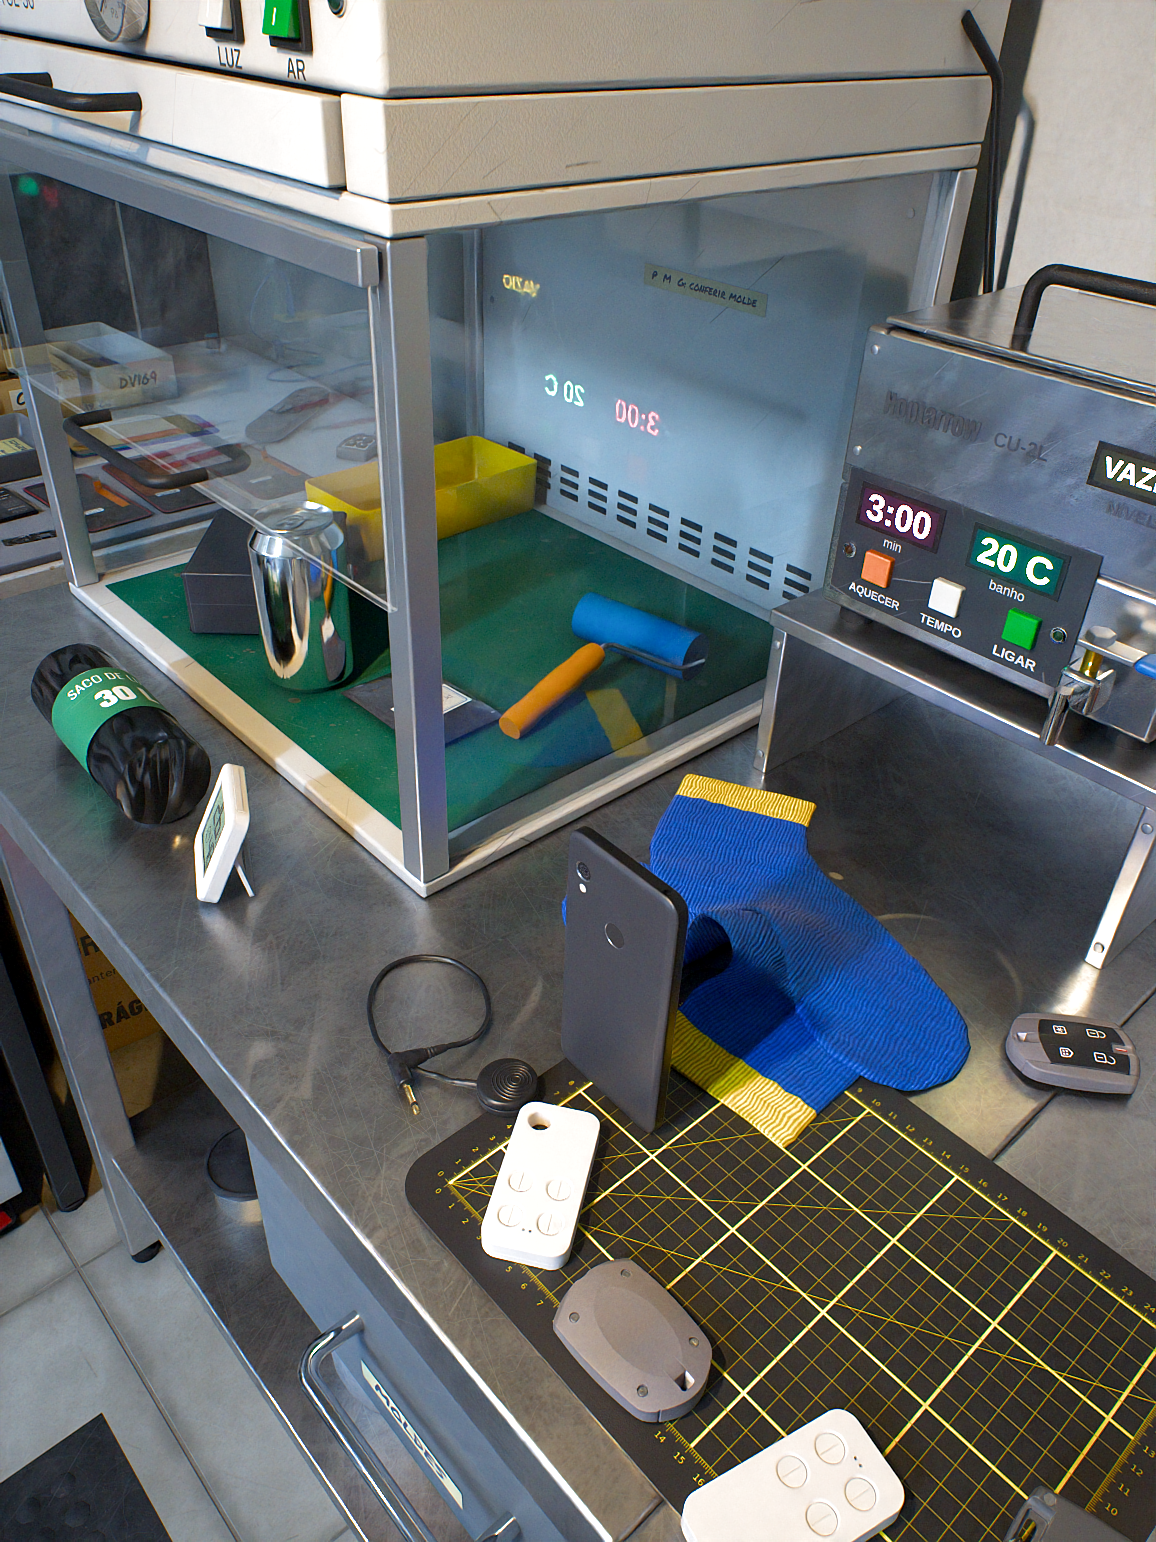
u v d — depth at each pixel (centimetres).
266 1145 56.2
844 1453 42.3
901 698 89.0
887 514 65.7
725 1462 42.7
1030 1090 58.0
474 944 65.1
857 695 83.9
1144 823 59.8
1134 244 71.4
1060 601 59.9
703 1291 48.2
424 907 67.4
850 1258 49.7
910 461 63.6
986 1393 45.2
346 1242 51.8
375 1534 97.5
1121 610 57.8
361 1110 55.5
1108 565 57.4
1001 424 58.8
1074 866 72.9
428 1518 98.7
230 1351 130.7
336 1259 55.8
